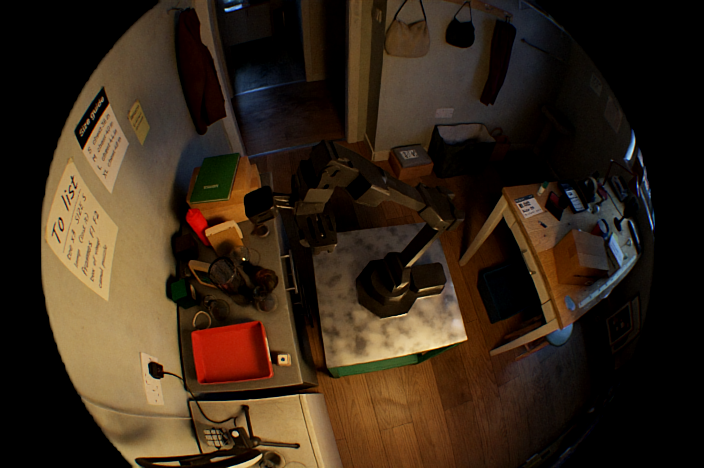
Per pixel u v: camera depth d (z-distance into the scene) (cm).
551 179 222.1
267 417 69.9
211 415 68.3
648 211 87.3
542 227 108.0
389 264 85.9
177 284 79.5
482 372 147.5
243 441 51.9
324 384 146.7
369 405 140.9
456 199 207.7
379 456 125.1
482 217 200.5
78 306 33.4
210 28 113.0
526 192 117.4
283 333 82.7
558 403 128.4
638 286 110.3
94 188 44.8
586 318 157.9
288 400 72.9
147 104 71.8
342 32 238.1
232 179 89.3
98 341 38.0
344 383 147.2
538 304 166.9
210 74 104.5
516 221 115.7
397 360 139.6
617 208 118.8
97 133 42.6
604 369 131.4
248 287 89.4
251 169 101.9
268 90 281.2
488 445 122.5
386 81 160.3
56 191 26.2
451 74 159.5
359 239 106.0
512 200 114.5
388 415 137.8
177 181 103.2
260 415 70.0
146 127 73.4
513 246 189.0
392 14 115.6
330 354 86.5
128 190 63.4
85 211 40.7
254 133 242.8
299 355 95.1
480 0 99.4
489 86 163.6
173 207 97.3
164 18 61.2
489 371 147.4
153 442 40.9
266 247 96.4
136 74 57.7
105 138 47.6
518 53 138.4
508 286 173.7
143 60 59.5
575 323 157.2
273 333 82.6
